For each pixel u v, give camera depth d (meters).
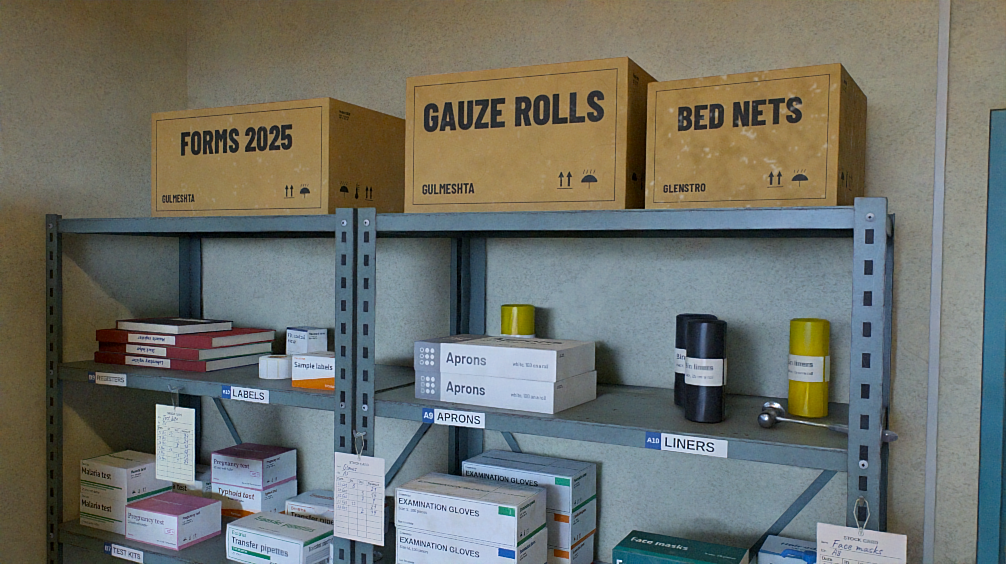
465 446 1.780
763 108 1.181
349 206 1.582
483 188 1.375
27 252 1.790
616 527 1.655
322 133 1.525
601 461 1.666
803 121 1.154
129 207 2.017
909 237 1.405
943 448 1.389
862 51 1.432
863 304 1.061
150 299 2.079
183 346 1.738
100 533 1.780
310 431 2.005
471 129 1.382
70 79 1.870
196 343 1.723
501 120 1.359
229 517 1.899
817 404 1.293
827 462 1.090
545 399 1.308
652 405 1.391
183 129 1.677
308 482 2.011
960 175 1.369
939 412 1.391
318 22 1.966
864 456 1.065
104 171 1.953
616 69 1.275
